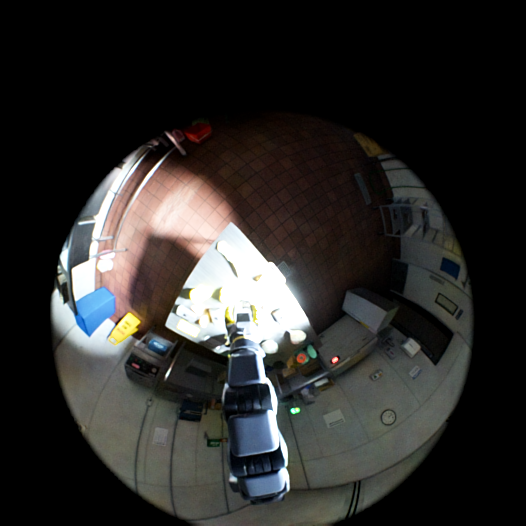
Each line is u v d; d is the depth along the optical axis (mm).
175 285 1113
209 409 1667
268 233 971
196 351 1937
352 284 1551
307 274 1343
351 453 810
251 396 81
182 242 847
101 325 733
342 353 1633
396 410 742
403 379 915
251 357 113
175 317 487
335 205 773
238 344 125
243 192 665
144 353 1001
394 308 929
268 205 782
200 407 1443
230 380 91
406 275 1091
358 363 1756
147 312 1214
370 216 796
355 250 1162
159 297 1142
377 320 1113
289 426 1919
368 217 813
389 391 1026
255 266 415
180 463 606
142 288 991
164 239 761
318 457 1102
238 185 608
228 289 438
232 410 72
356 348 1490
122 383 744
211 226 827
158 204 497
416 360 834
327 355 1822
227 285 445
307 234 1012
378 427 811
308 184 629
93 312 478
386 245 1075
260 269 427
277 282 476
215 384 2180
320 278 1407
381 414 913
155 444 586
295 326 686
